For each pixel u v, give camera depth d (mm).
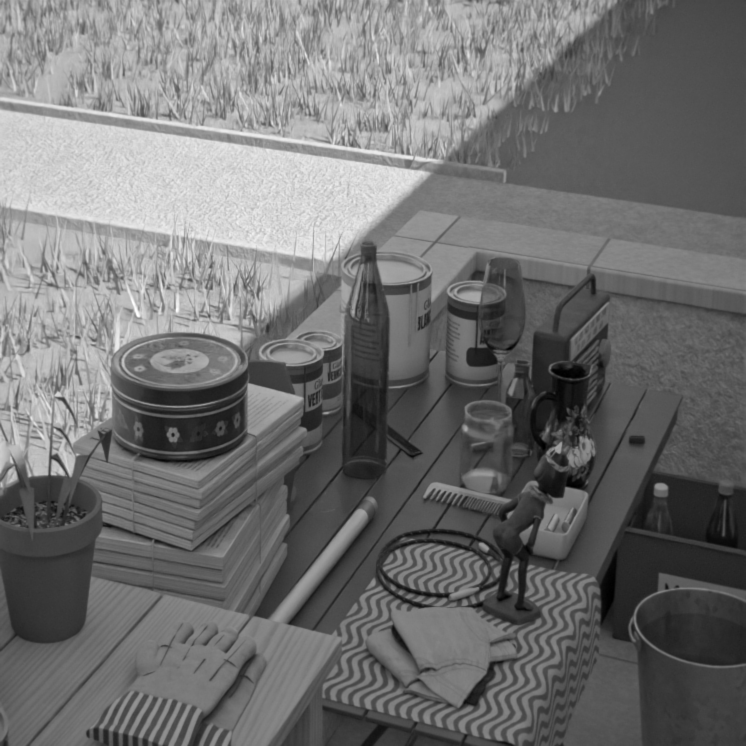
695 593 3712
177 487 2369
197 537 2387
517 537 2502
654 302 4267
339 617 2525
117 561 2428
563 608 2554
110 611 2222
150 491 2395
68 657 2126
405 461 2975
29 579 2116
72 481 2110
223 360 2457
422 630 2411
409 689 2347
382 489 2882
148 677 2038
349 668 2405
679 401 3217
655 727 3567
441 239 4464
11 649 2139
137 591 2267
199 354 2474
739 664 3689
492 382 3257
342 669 2403
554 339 3029
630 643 4151
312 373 2955
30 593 2124
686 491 4324
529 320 4400
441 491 2863
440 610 2454
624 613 4141
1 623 2192
